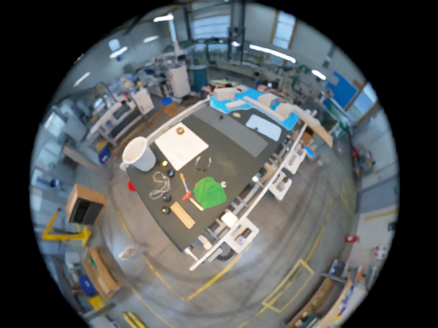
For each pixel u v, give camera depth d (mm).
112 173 2046
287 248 1505
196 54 3545
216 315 1147
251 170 1028
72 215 928
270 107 1354
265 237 1597
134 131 2316
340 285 661
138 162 855
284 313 1010
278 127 1214
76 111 3155
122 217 1733
